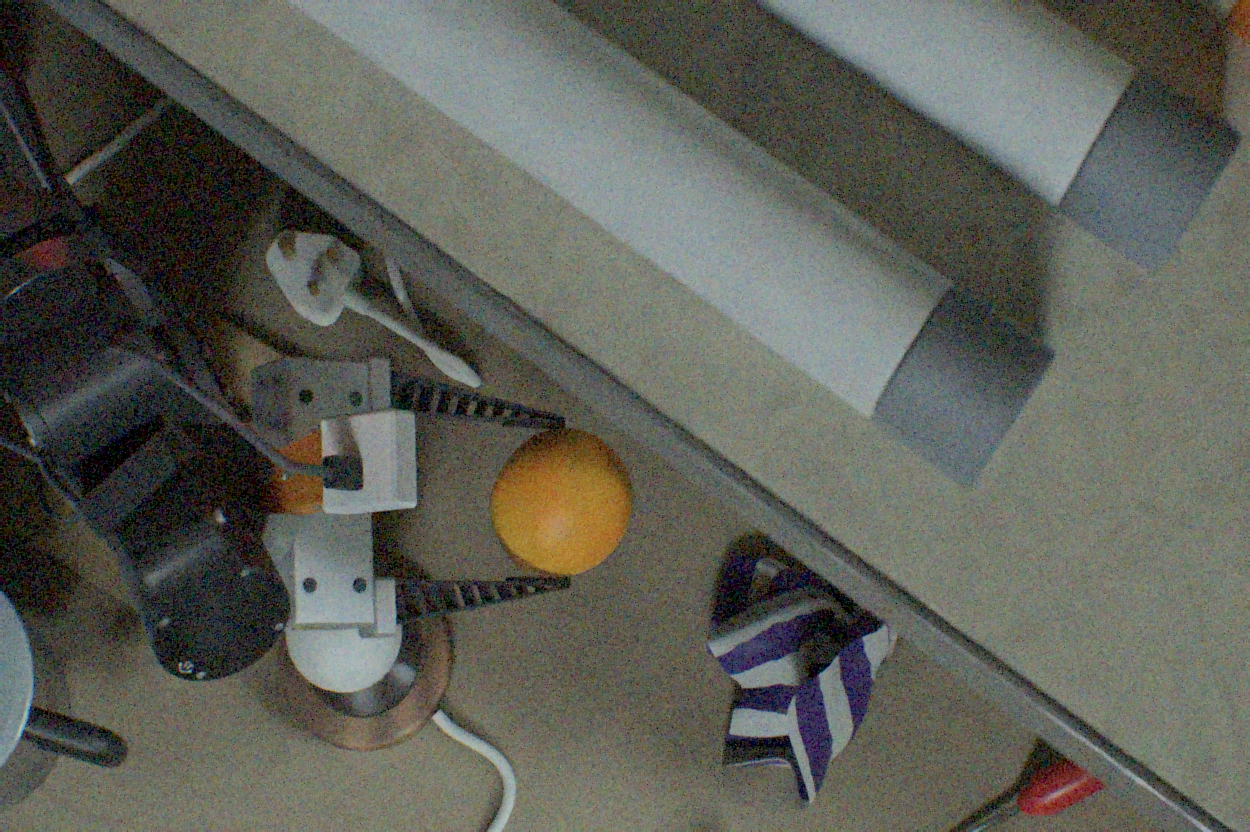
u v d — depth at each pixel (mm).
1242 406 416
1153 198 402
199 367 1148
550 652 1282
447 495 1301
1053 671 407
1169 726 405
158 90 1350
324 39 431
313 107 428
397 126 427
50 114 1347
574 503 1139
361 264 1328
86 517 967
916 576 410
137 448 999
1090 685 406
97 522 967
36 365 961
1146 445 415
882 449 415
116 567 1281
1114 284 421
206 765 1270
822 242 398
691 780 1268
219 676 1009
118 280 982
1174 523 412
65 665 1281
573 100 404
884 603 415
